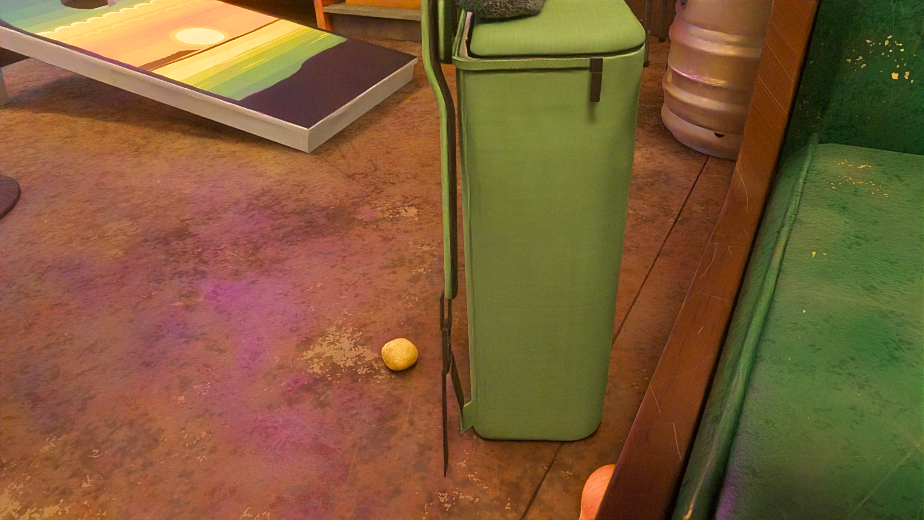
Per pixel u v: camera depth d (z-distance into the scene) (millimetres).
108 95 2013
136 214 1341
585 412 754
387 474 763
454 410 843
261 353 955
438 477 756
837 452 221
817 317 281
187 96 1615
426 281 1091
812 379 250
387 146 1578
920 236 331
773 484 212
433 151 1541
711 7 1284
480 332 693
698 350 311
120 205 1379
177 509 735
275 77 1709
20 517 736
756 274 331
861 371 253
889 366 254
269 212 1322
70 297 1099
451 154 546
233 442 814
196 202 1374
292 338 981
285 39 1932
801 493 208
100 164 1566
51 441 830
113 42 1746
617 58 520
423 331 981
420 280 1094
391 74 1833
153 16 1935
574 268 631
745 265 386
